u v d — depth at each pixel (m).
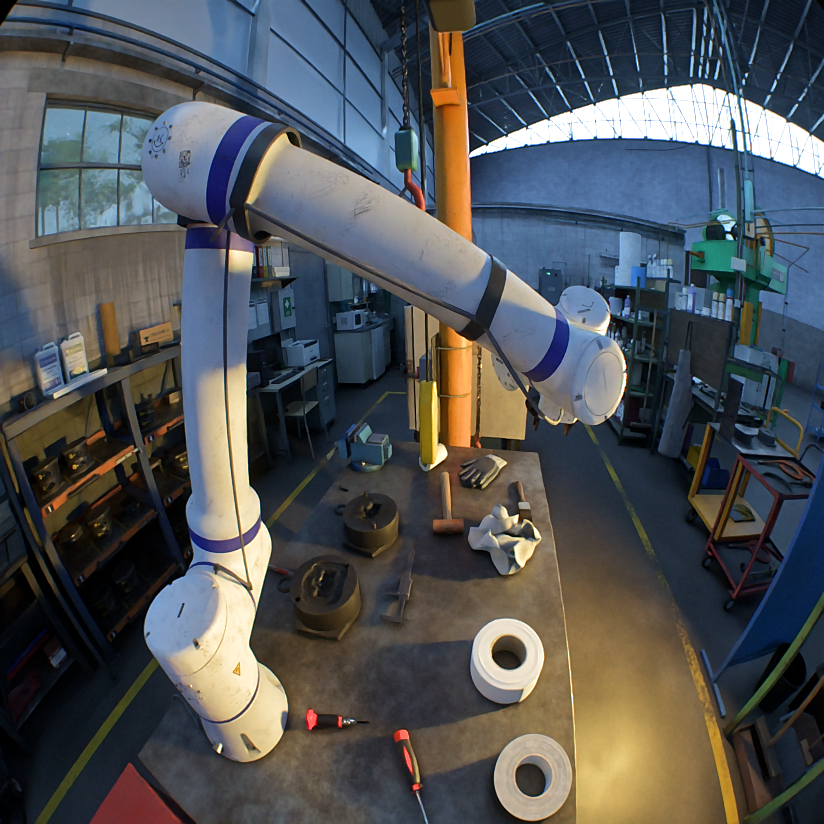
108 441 1.446
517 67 7.705
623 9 3.943
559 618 0.649
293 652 0.601
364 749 0.430
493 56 7.231
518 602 0.710
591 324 0.457
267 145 0.211
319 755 0.411
